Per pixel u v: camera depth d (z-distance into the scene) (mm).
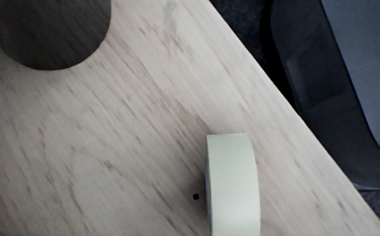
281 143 200
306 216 194
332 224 193
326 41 547
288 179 197
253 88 204
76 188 198
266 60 773
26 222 196
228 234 145
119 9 212
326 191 196
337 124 545
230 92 204
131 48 208
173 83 205
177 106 203
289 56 657
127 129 202
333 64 548
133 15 211
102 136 202
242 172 145
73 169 199
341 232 193
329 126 576
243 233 144
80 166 199
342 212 194
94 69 207
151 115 203
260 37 780
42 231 195
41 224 195
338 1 475
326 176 197
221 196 142
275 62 739
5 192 198
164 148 200
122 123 202
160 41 209
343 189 196
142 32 210
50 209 196
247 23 785
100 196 197
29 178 199
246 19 786
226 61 207
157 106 203
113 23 211
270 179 197
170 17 211
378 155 471
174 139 201
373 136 450
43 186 198
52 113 204
